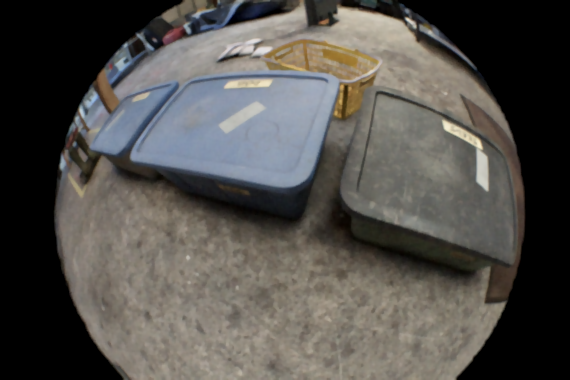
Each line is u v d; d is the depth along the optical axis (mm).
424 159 389
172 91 665
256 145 453
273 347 523
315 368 481
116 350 507
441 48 1317
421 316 491
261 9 1629
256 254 641
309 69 968
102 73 504
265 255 636
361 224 472
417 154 396
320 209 672
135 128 584
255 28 1563
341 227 640
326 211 667
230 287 609
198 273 637
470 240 298
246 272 622
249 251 647
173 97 610
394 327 496
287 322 550
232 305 586
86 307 603
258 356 514
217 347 534
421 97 847
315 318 545
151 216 753
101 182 933
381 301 536
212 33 1803
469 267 448
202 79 626
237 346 532
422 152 396
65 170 1475
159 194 791
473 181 351
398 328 492
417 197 359
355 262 593
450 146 395
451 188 354
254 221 685
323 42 779
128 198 819
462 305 465
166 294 618
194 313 584
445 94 859
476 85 964
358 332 510
